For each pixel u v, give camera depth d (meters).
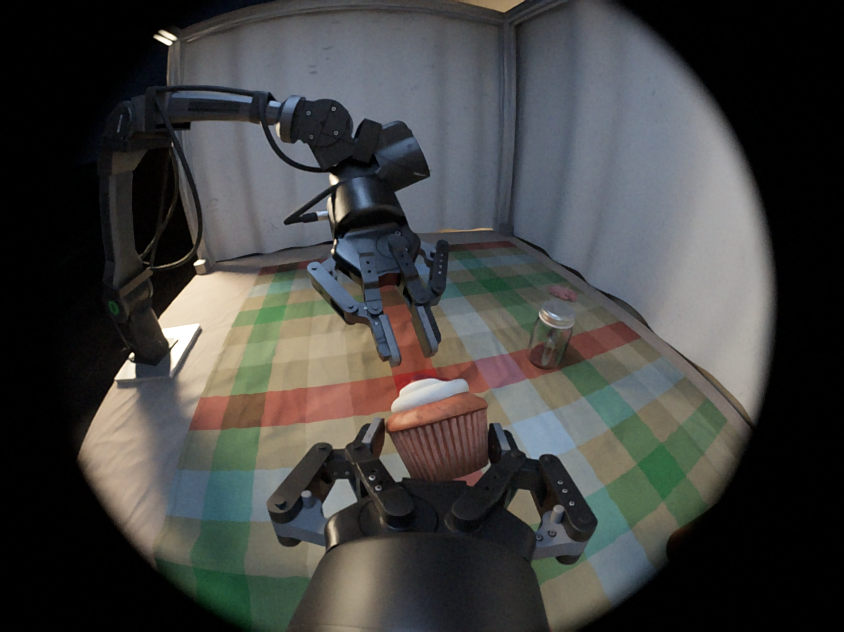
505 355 0.394
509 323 0.463
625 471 0.211
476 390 0.340
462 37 0.594
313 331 0.454
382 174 0.255
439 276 0.234
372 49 0.578
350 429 0.293
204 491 0.202
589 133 0.487
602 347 0.393
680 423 0.240
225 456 0.244
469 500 0.089
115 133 0.164
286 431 0.285
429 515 0.090
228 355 0.395
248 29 0.441
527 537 0.073
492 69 0.667
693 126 0.245
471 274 0.631
